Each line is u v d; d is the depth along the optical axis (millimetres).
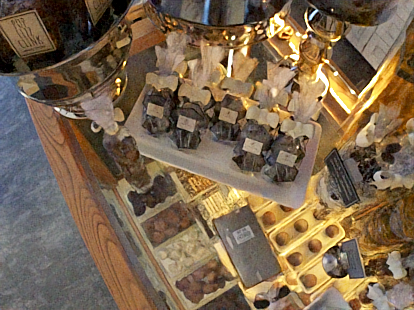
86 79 491
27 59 418
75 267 1462
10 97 1811
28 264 1454
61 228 1531
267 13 545
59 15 450
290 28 729
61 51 440
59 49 435
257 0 557
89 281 1440
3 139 1705
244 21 536
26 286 1412
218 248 1032
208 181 1074
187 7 546
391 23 1542
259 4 553
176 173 1114
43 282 1425
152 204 1298
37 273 1440
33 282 1422
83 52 401
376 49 1747
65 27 498
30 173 1634
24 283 1417
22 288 1407
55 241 1505
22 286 1410
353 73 1920
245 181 593
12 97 1811
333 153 425
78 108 626
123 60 540
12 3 357
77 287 1426
